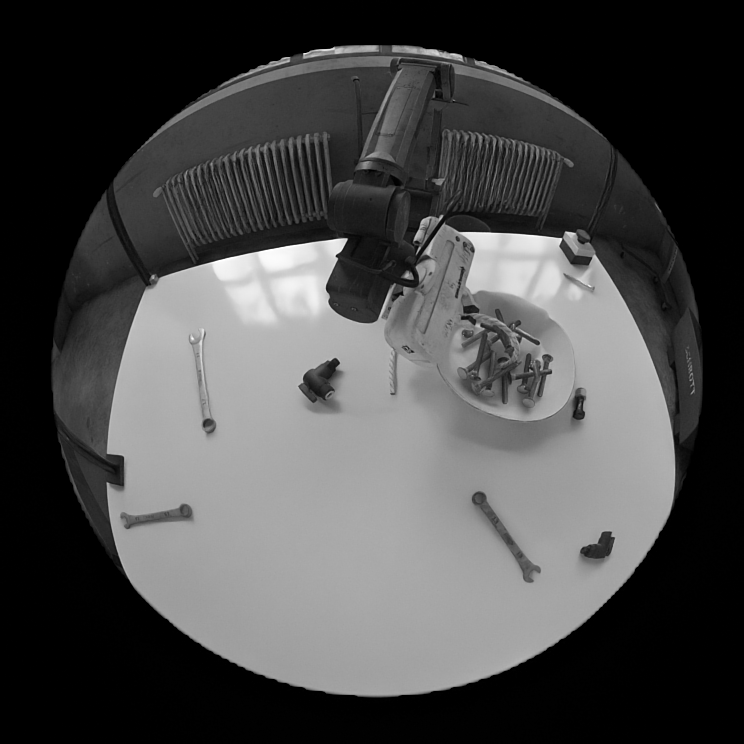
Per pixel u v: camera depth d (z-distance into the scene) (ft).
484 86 3.484
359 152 4.147
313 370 1.574
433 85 0.843
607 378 1.615
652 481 1.249
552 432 1.472
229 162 4.256
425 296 1.267
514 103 3.771
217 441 1.471
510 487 1.351
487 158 4.926
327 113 4.143
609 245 6.790
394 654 0.954
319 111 4.070
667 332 5.323
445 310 1.321
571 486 1.325
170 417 1.528
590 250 1.959
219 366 1.683
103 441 4.163
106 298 6.067
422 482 1.383
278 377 1.646
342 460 1.437
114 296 6.050
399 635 1.016
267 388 1.615
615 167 1.348
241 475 1.392
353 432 1.502
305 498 1.349
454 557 1.206
